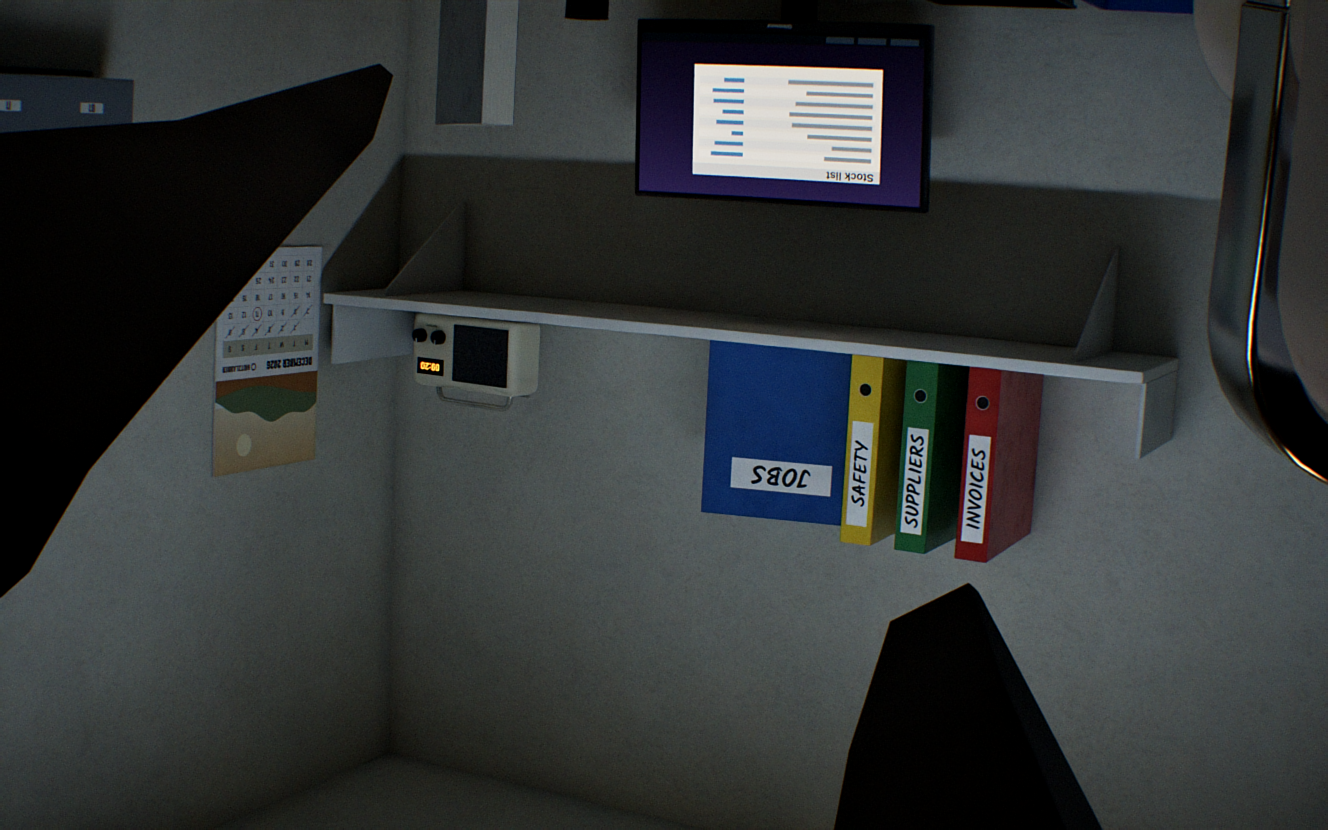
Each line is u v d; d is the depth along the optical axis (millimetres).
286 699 3449
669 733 3449
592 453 3456
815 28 2932
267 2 3147
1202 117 2822
